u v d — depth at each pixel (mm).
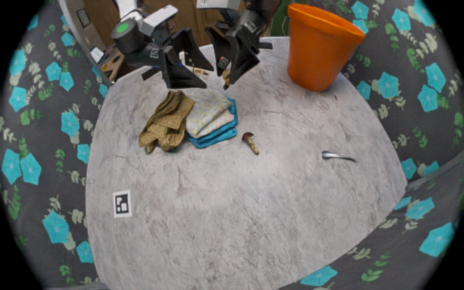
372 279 85
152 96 505
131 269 238
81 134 375
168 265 256
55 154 225
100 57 958
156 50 225
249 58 255
